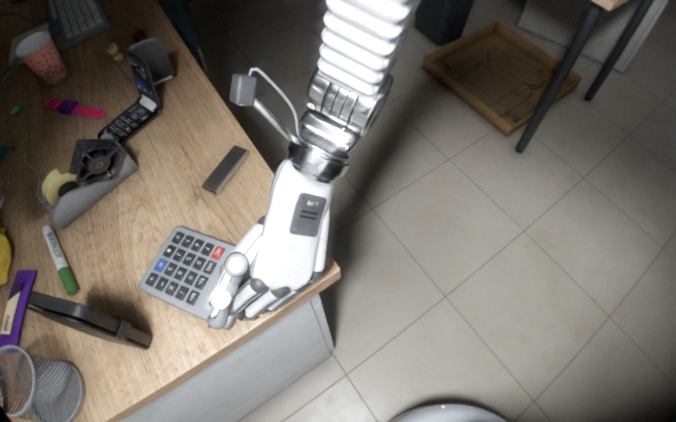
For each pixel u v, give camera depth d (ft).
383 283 3.993
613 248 4.191
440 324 3.739
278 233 1.109
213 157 1.972
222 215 1.768
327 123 1.149
